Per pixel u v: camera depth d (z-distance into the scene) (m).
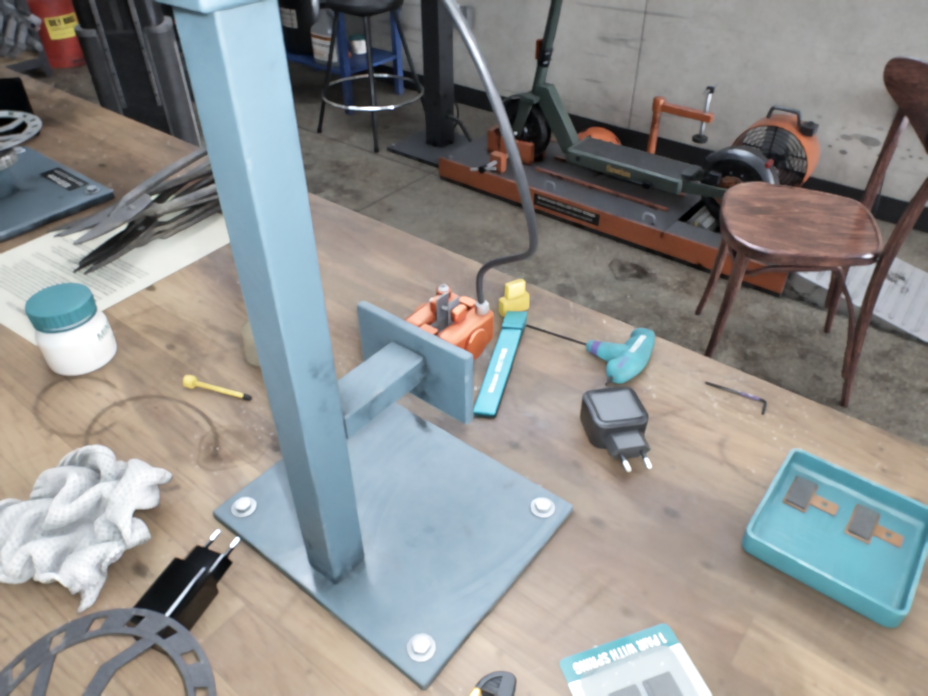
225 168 0.307
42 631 0.473
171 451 0.602
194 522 0.543
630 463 0.590
